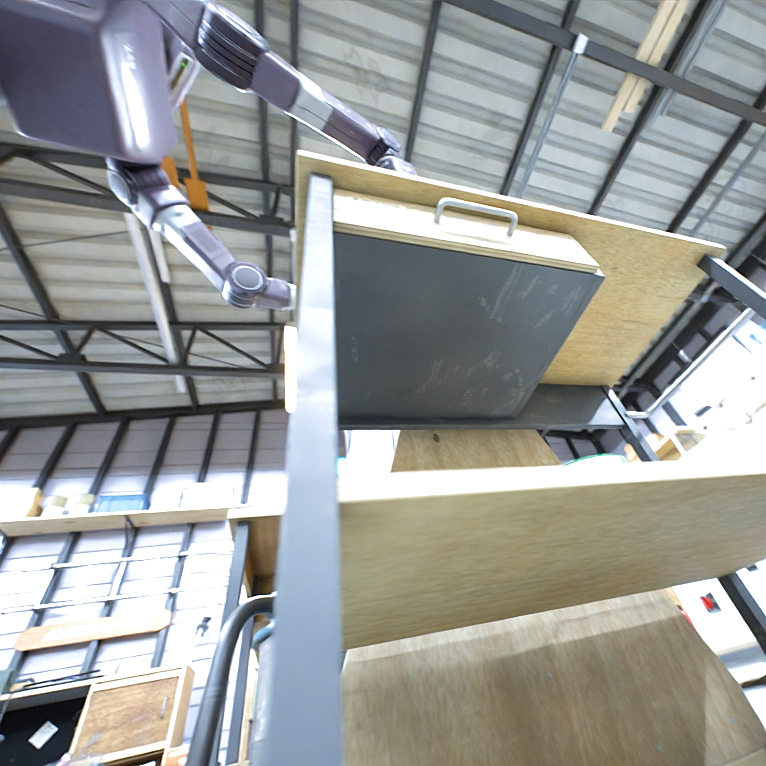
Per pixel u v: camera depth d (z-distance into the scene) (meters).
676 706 0.655
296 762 0.146
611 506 0.330
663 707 0.648
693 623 2.353
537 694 0.613
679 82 2.844
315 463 0.236
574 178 3.929
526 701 0.603
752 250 4.712
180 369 3.803
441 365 0.749
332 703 0.160
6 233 3.191
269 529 1.464
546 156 3.701
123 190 0.890
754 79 3.396
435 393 0.807
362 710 0.544
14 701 2.822
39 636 3.311
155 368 3.733
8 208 3.171
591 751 0.580
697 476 0.325
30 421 4.578
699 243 0.824
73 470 4.416
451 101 3.383
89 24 0.618
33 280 3.515
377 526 0.261
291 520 0.208
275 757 0.145
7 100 0.658
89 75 0.655
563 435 6.920
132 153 0.762
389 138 0.832
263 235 3.972
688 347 5.456
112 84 0.677
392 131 3.448
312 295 0.356
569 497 0.295
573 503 0.306
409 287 0.605
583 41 2.507
